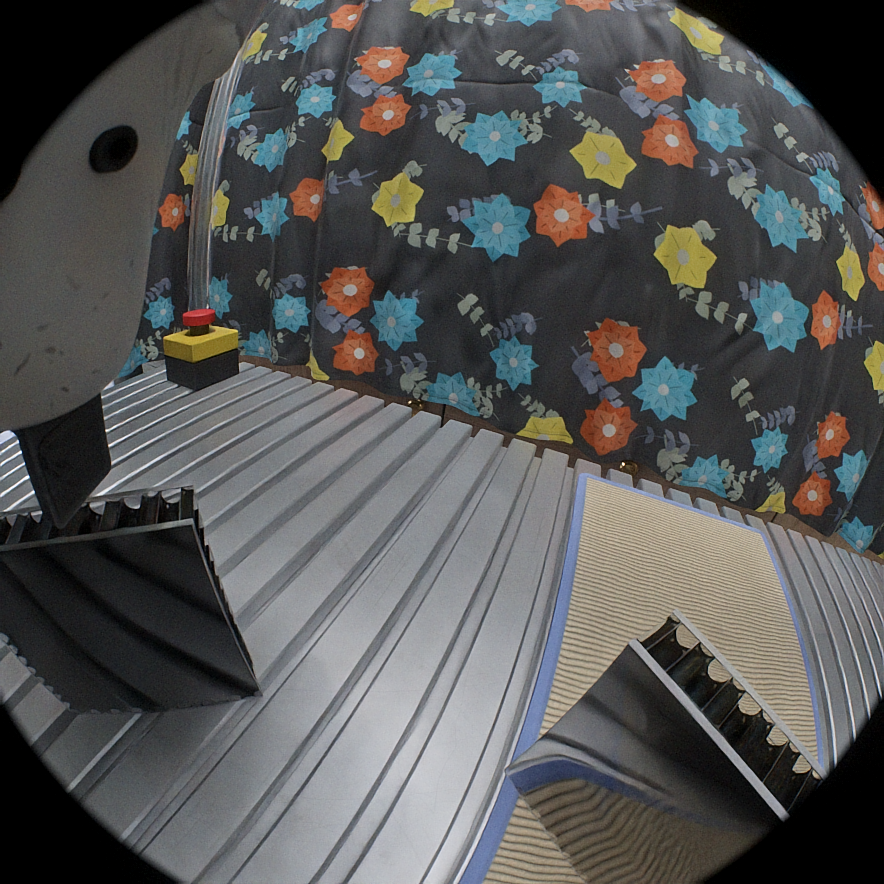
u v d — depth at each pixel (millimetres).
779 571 223
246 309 453
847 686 112
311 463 284
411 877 70
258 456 288
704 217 242
